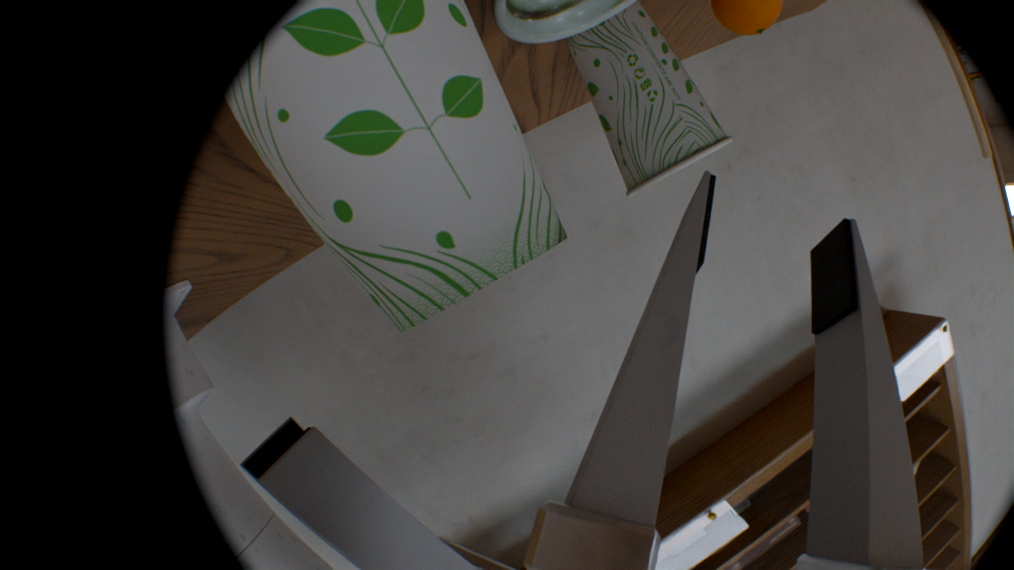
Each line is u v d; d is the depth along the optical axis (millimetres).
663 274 91
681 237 97
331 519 97
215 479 203
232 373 370
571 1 171
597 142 436
